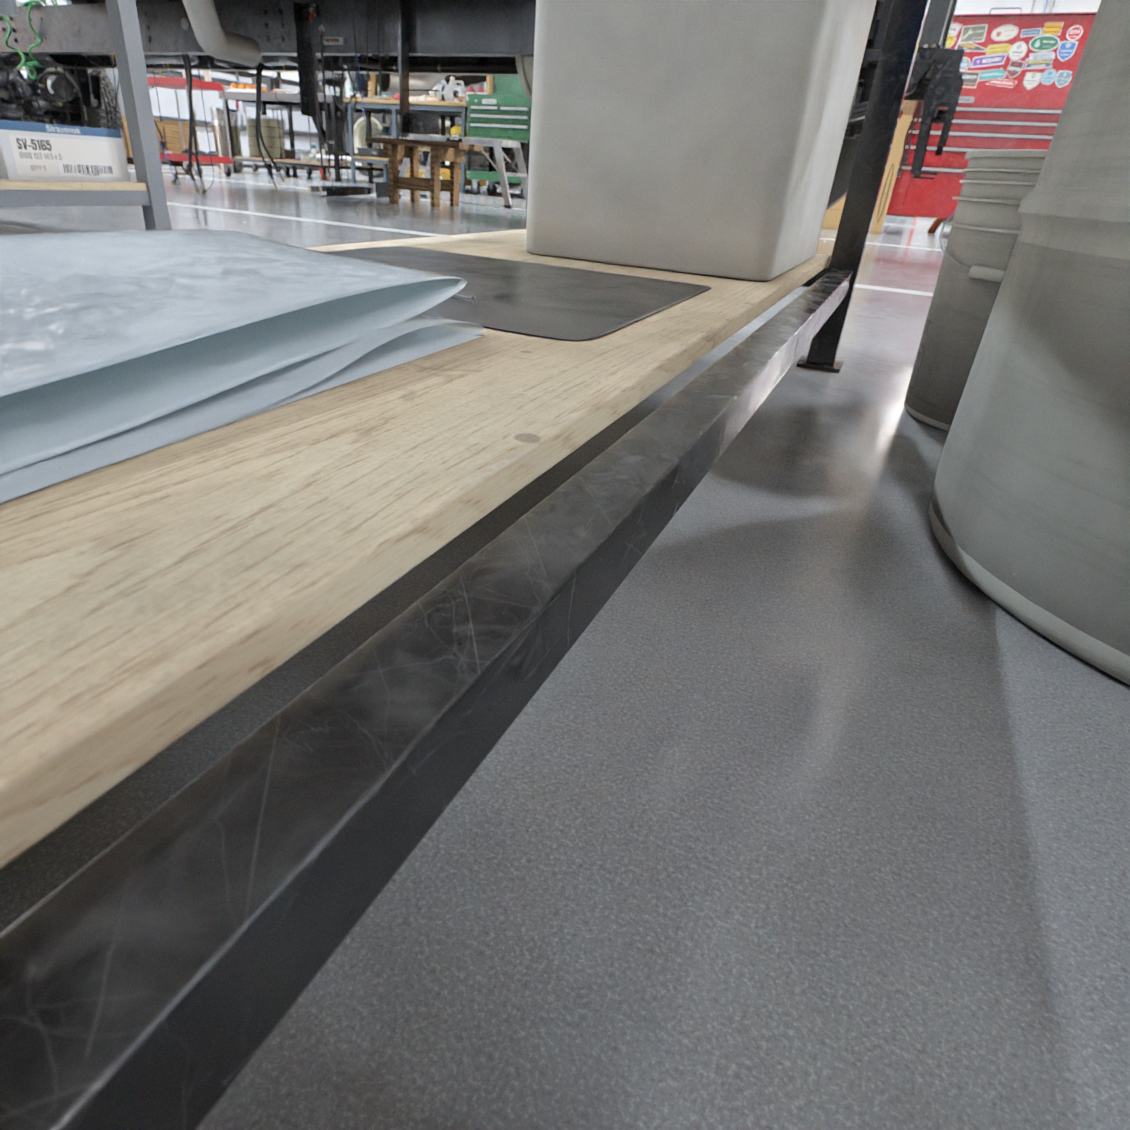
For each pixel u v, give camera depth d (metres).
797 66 0.772
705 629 0.543
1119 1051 0.290
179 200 4.203
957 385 1.011
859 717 0.463
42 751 0.139
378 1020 0.282
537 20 0.876
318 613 0.203
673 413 0.429
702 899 0.339
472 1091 0.262
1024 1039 0.291
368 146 8.805
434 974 0.299
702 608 0.569
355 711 0.181
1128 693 0.505
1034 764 0.435
